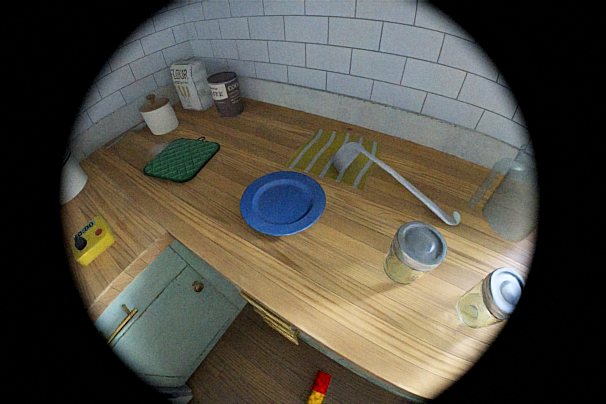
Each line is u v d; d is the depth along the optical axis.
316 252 0.397
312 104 0.727
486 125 0.480
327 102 0.690
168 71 0.813
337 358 0.759
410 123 0.588
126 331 0.468
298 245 0.408
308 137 0.655
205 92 0.789
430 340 0.288
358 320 0.316
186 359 0.787
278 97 0.785
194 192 0.514
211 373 0.945
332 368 0.955
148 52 0.706
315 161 0.574
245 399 0.870
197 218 0.460
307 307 0.333
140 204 0.495
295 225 0.418
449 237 0.404
